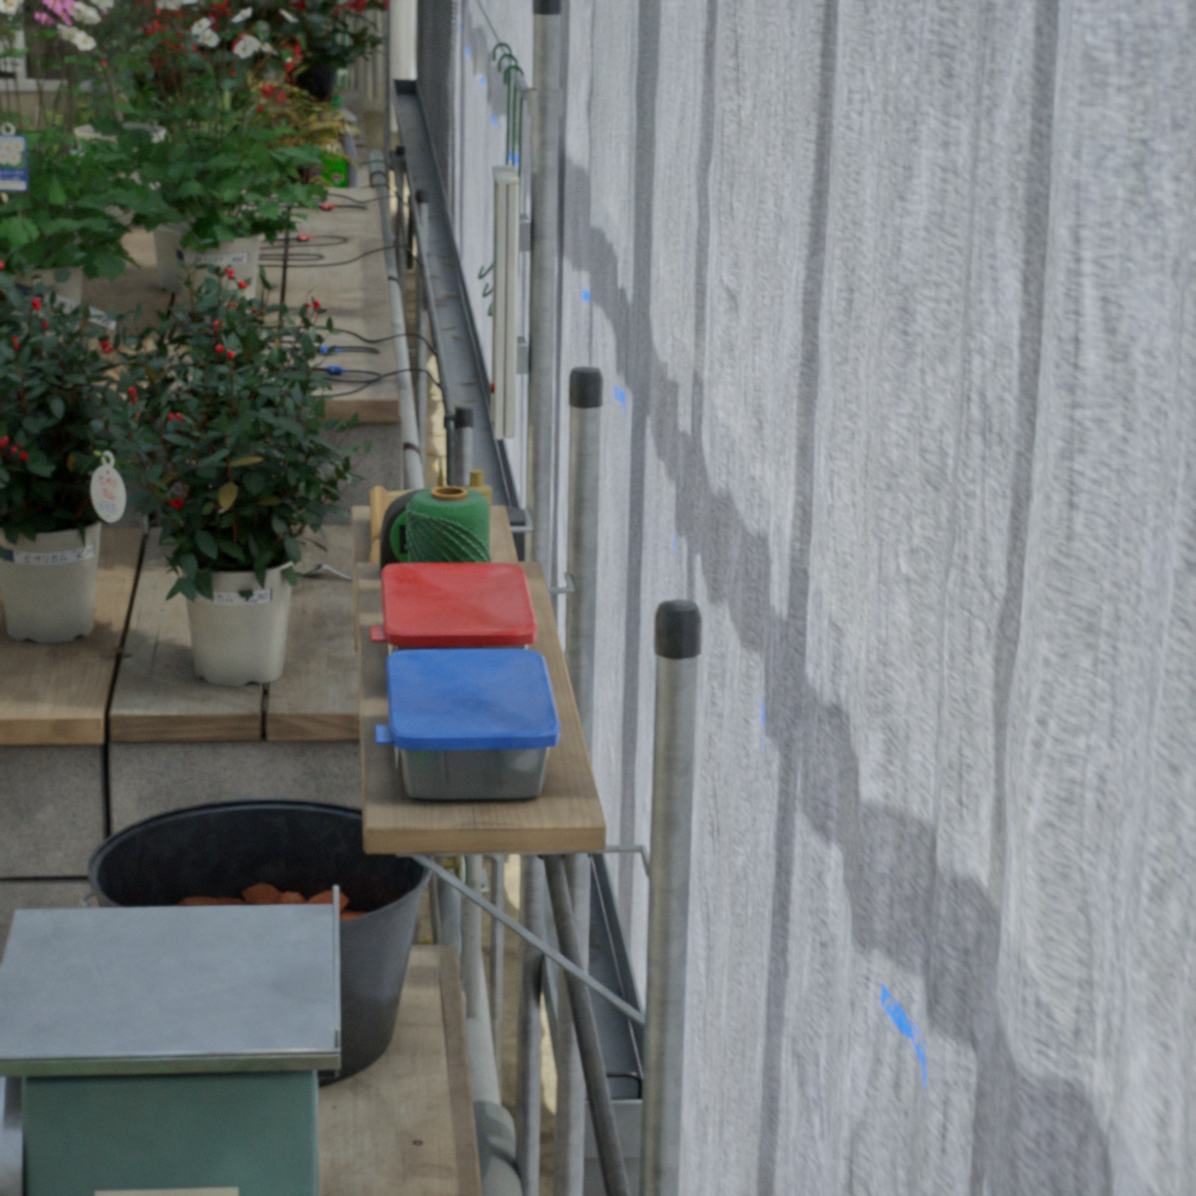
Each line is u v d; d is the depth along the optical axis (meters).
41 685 3.580
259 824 2.311
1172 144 1.254
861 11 1.913
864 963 1.911
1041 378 1.461
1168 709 1.239
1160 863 1.254
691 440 2.802
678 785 1.670
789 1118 2.214
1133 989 1.285
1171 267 1.259
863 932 1.908
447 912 3.615
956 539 1.677
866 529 1.907
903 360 1.780
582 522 2.262
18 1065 1.703
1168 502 1.237
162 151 4.757
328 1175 2.023
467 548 2.092
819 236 2.124
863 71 1.918
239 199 4.594
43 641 3.741
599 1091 1.922
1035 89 1.511
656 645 1.649
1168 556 1.238
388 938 2.133
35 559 3.693
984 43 1.594
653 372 3.195
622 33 3.588
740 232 2.511
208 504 3.462
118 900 2.224
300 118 6.936
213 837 2.302
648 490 3.307
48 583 3.709
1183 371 1.215
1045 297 1.464
